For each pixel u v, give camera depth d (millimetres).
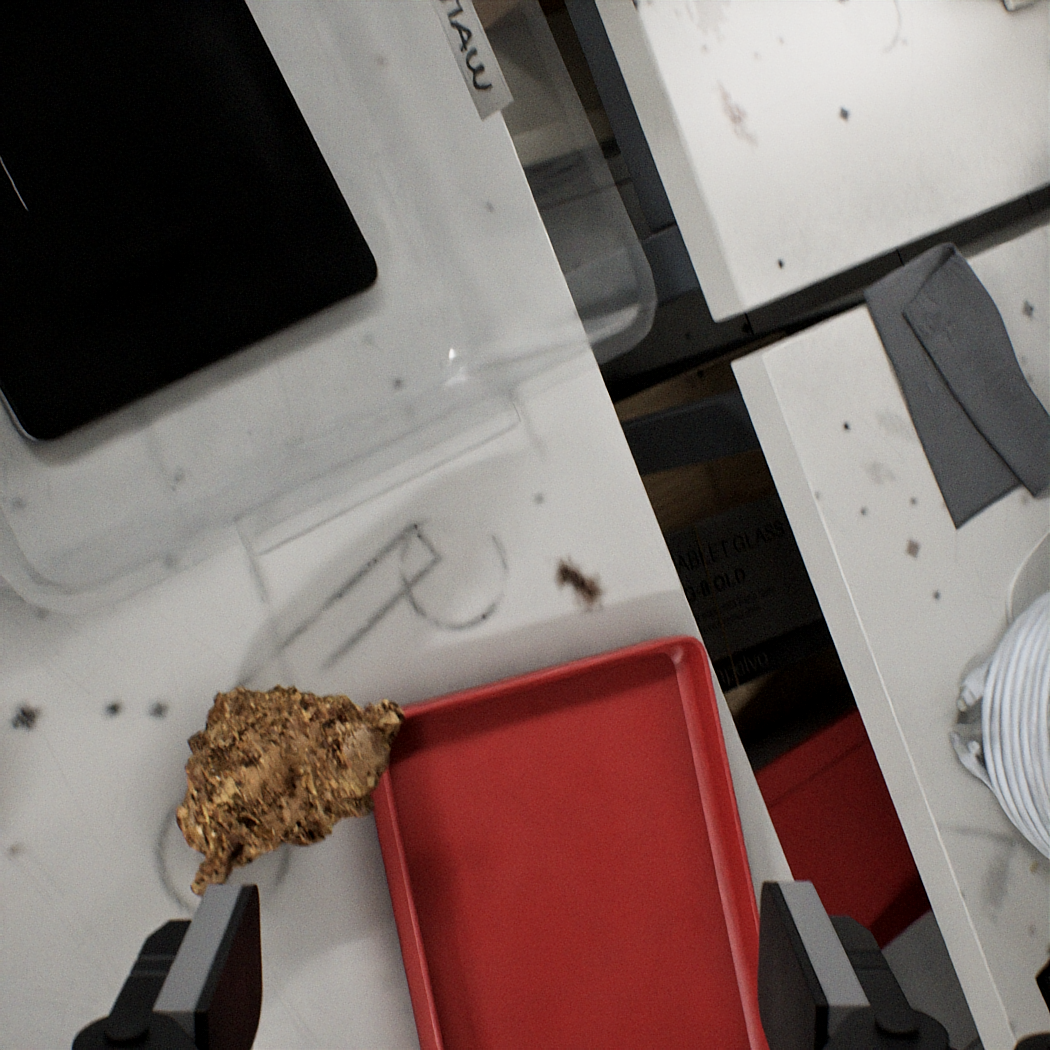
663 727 705
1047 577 899
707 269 803
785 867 740
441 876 633
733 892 710
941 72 896
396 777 627
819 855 1230
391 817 604
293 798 529
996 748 829
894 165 865
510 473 677
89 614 568
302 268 619
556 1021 656
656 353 1743
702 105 790
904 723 822
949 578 853
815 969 184
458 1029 630
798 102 829
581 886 671
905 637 829
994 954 841
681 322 1769
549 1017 654
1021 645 837
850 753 1261
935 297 862
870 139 857
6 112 560
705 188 785
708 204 786
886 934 1263
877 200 854
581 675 683
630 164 848
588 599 693
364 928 615
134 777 571
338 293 627
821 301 1897
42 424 555
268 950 592
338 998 606
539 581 679
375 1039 612
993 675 841
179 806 552
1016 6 934
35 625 557
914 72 883
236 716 548
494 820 650
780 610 1255
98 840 561
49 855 551
